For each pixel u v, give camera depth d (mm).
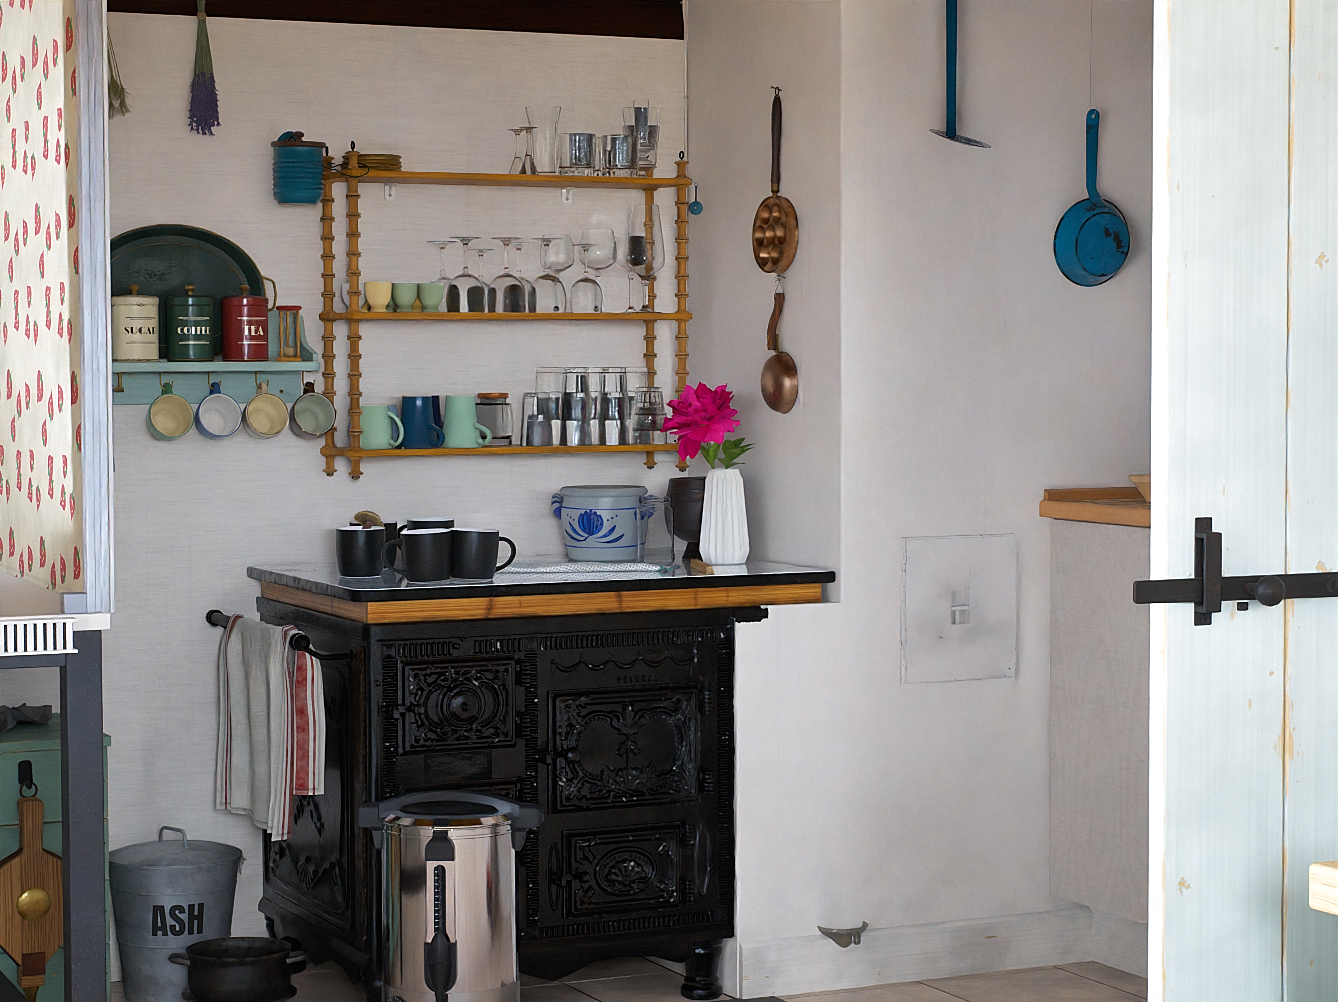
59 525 4034
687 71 5845
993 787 5477
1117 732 5303
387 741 4957
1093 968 5510
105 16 3701
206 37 5388
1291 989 2051
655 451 5844
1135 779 5254
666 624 5171
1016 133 5430
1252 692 2027
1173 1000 2017
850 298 5291
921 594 5369
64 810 3766
